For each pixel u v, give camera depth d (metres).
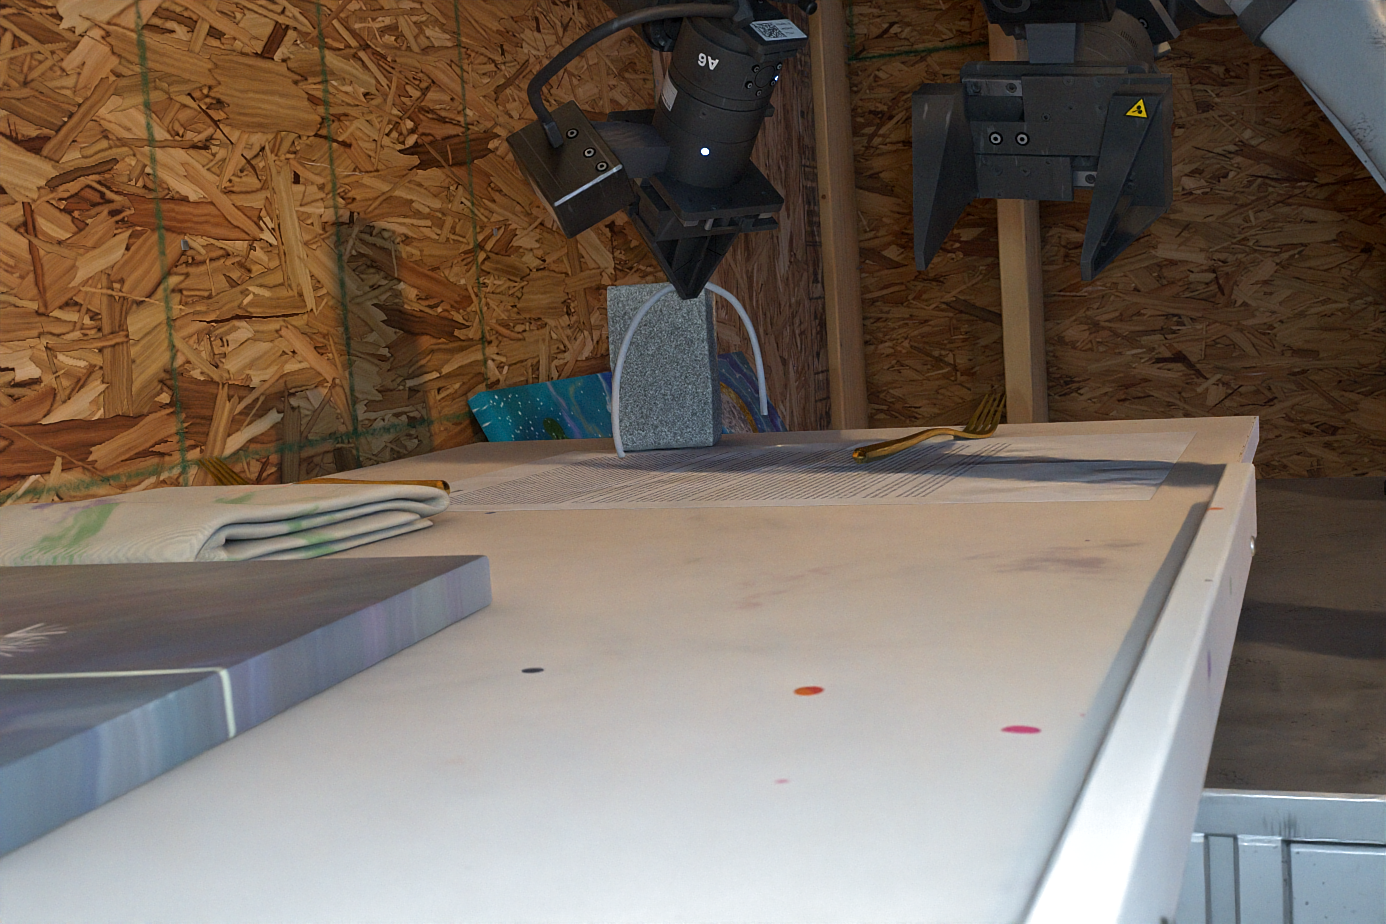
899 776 0.322
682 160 0.924
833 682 0.404
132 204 0.978
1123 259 2.327
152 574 0.546
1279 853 0.509
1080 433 1.001
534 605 0.538
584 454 1.084
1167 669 0.326
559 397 1.466
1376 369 2.222
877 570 0.561
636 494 0.833
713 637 0.468
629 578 0.579
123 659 0.403
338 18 1.190
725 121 0.904
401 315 1.262
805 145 2.276
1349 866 0.504
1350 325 2.227
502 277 1.420
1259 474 2.294
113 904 0.279
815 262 2.307
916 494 0.757
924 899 0.257
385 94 1.248
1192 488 0.716
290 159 1.130
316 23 1.164
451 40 1.346
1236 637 0.722
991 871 0.267
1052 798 0.302
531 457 1.091
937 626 0.462
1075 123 0.844
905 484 0.799
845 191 2.404
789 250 2.196
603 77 1.633
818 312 2.316
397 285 1.258
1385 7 0.644
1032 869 0.267
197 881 0.288
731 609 0.508
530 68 1.481
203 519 0.636
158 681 0.375
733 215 0.931
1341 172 2.207
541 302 1.490
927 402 2.458
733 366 1.902
